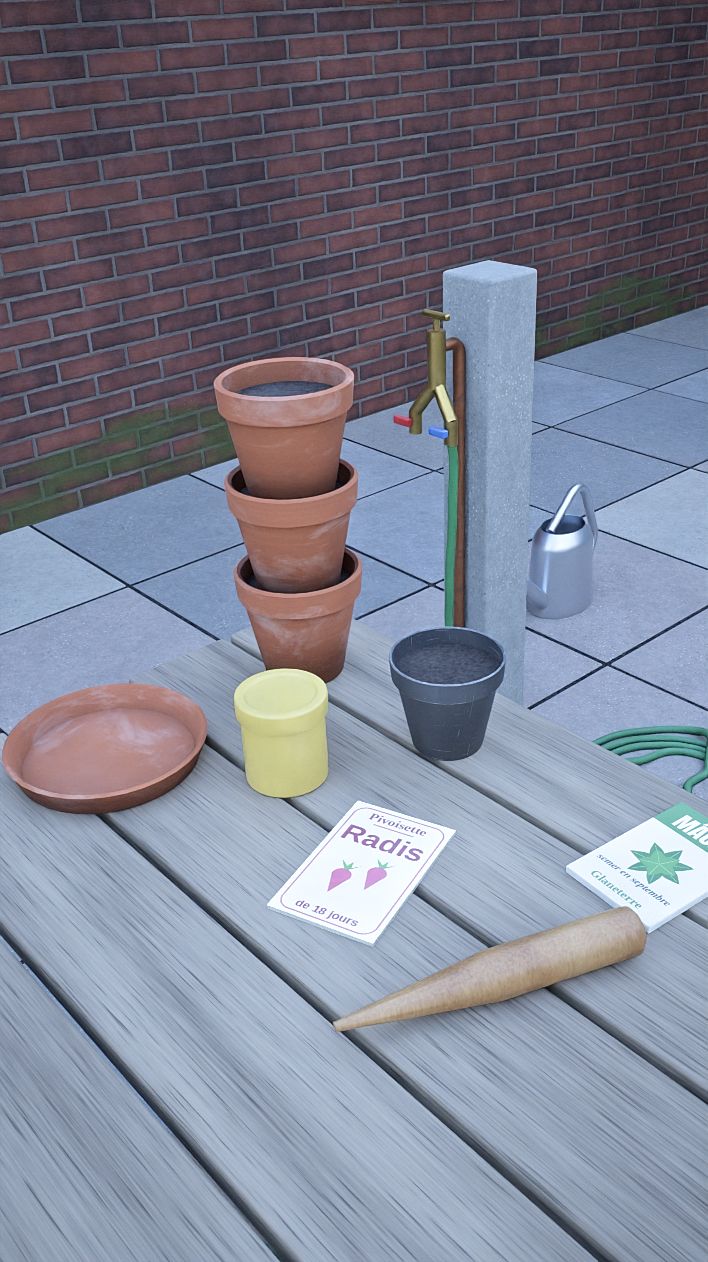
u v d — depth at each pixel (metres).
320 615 0.960
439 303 4.318
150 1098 0.656
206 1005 0.702
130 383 3.570
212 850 0.827
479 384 2.048
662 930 0.742
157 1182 0.599
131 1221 0.580
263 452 0.899
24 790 0.875
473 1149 0.625
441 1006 0.672
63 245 3.275
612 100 4.557
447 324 2.056
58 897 0.790
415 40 3.833
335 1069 0.657
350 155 3.820
